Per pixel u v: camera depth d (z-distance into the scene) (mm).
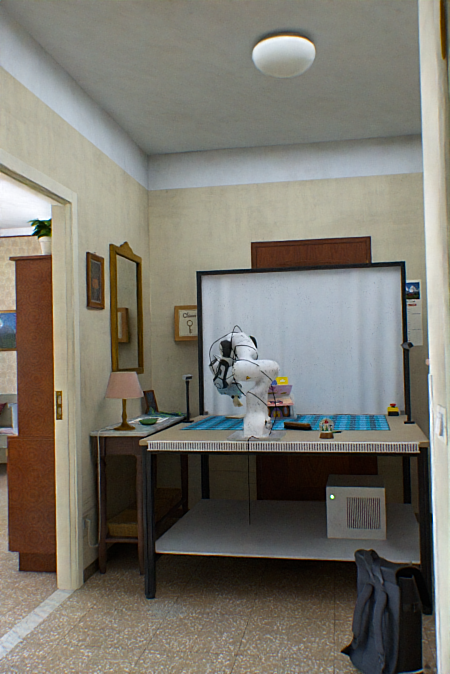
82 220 3708
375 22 3083
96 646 2792
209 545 3431
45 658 2692
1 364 7805
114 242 4239
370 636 2475
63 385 3506
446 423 1326
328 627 2930
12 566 3885
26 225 7661
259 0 2867
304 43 3143
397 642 2331
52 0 2828
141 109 4112
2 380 7799
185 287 4978
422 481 3067
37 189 3211
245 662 2618
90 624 3022
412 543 3384
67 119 3535
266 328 4540
